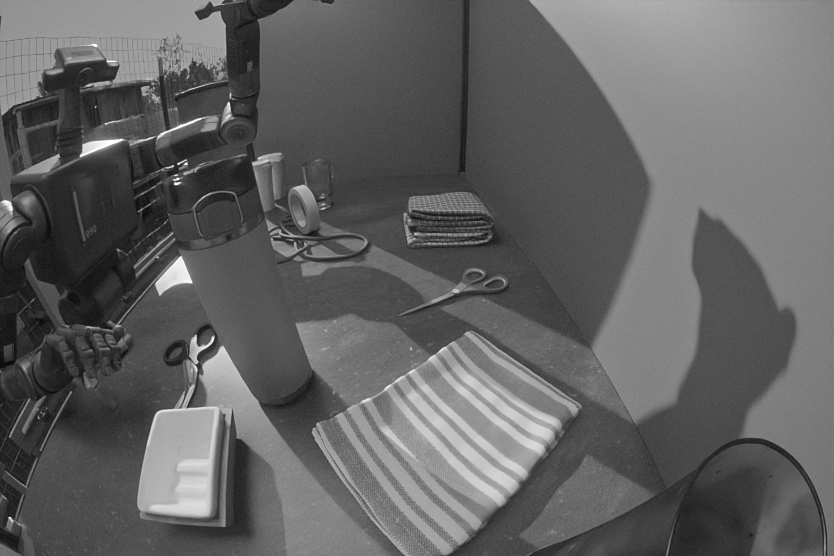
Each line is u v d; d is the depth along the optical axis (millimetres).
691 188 182
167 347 340
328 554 170
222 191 169
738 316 141
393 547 180
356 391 317
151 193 3224
